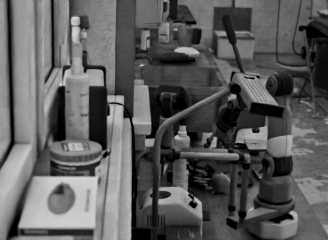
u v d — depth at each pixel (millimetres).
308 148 5778
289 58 9628
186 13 7055
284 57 9687
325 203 4644
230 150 1825
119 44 2099
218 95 1593
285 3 9716
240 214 1850
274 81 1890
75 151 1375
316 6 9748
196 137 5293
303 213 2146
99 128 1585
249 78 1687
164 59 4594
